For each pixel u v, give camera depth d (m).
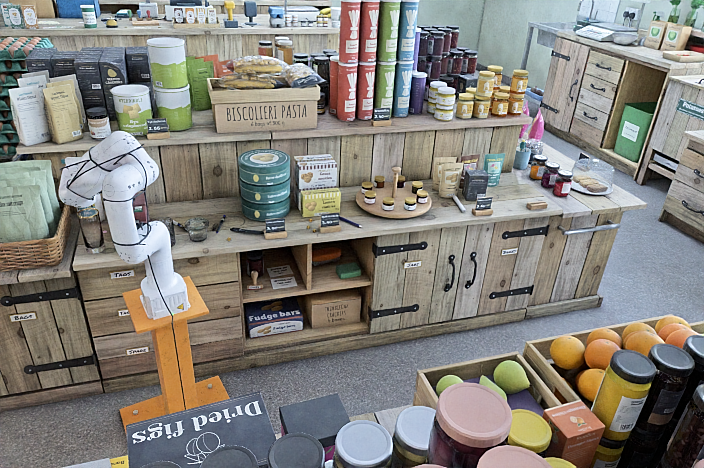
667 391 0.722
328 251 2.394
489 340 2.526
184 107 2.092
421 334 2.504
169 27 4.090
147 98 2.021
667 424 0.762
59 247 1.778
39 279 1.758
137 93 1.973
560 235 2.493
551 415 0.731
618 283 2.992
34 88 1.888
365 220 2.129
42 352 1.972
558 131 5.133
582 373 1.208
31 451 1.901
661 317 1.336
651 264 3.183
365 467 0.595
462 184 2.421
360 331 2.416
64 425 2.003
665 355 0.727
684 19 4.368
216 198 2.240
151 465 0.579
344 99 2.265
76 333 1.975
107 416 2.048
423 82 2.375
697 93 3.652
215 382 2.205
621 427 0.732
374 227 2.083
